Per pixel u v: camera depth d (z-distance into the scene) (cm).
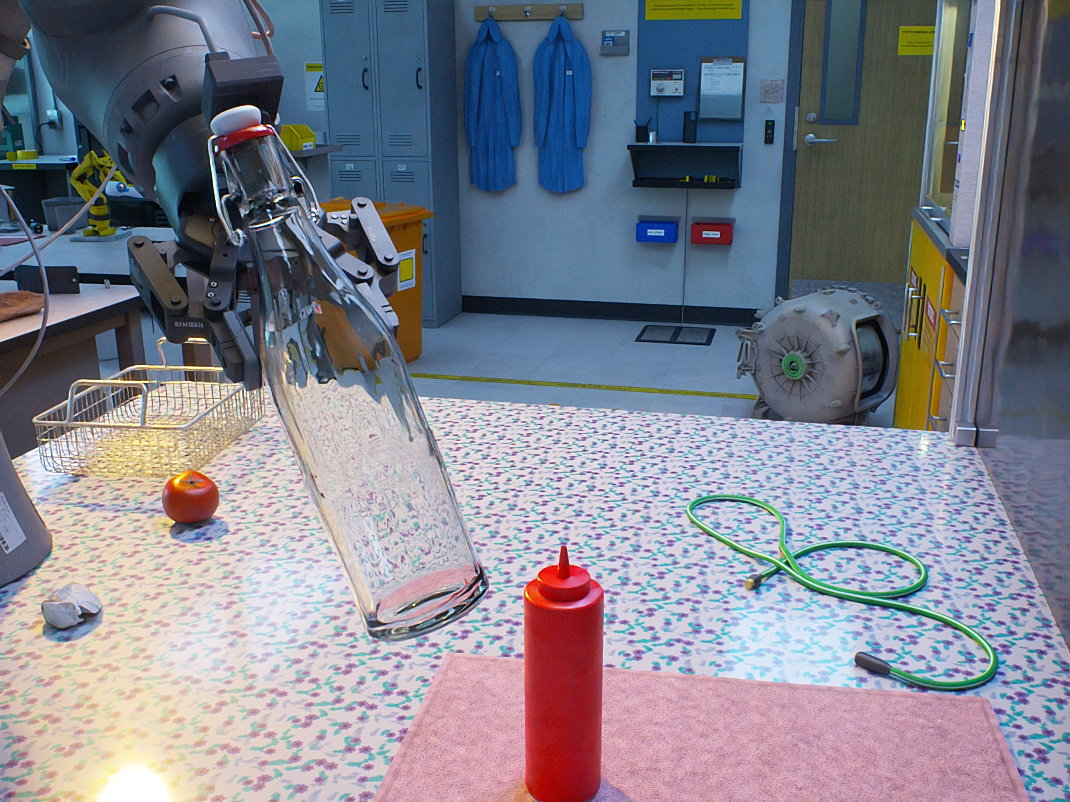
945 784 75.9
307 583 108.1
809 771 77.6
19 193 640.9
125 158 60.5
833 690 88.0
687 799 74.7
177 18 60.6
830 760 78.8
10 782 76.9
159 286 51.9
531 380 483.2
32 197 652.4
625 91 565.6
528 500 129.3
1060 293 105.9
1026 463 115.9
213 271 52.9
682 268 586.2
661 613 101.8
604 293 601.2
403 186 562.8
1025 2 130.6
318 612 102.2
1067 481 98.8
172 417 161.6
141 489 133.1
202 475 123.0
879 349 400.6
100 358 520.1
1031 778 76.9
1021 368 121.5
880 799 74.4
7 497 109.5
